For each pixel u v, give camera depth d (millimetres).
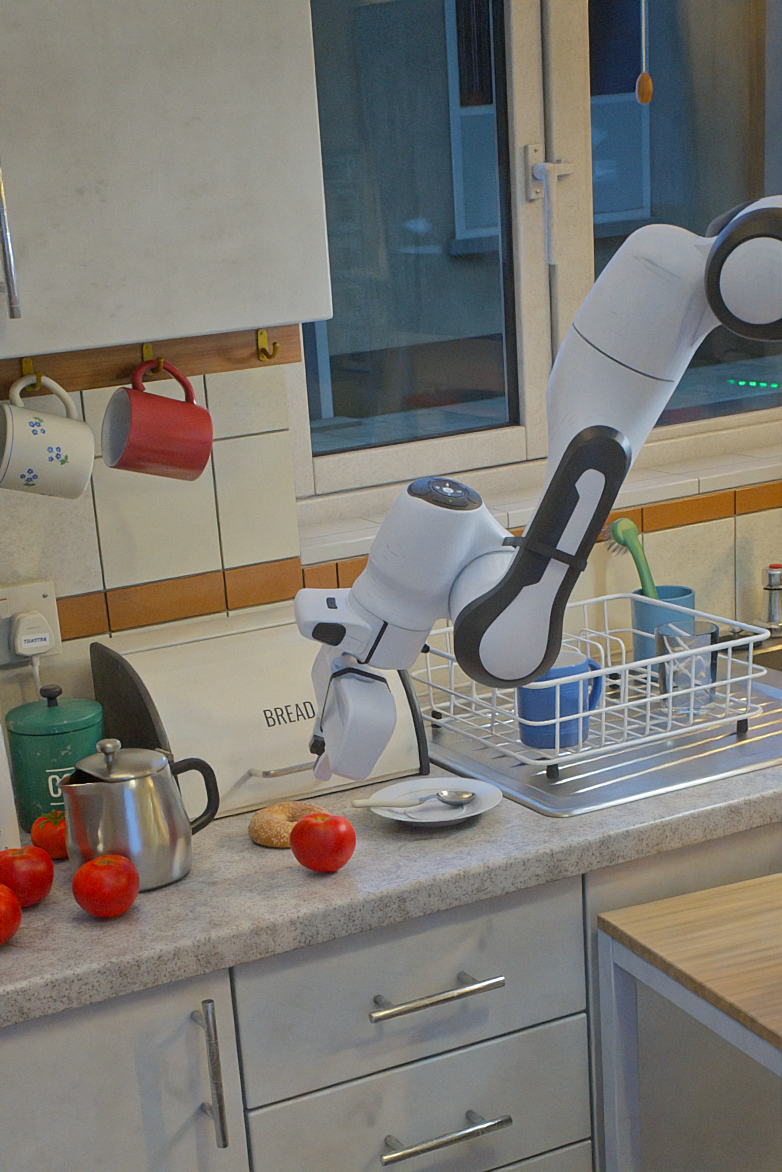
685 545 2692
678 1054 2178
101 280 1932
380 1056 1997
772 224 1634
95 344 1946
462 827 2071
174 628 2300
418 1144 2002
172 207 1944
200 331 1991
